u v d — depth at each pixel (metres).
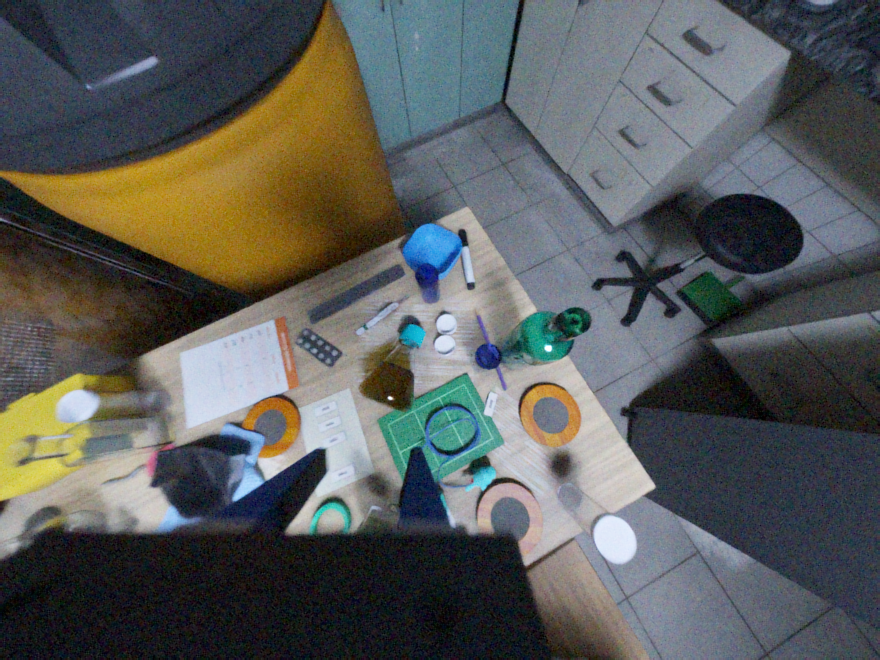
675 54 0.823
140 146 0.397
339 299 0.455
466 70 1.373
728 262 0.806
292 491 0.092
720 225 0.817
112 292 0.762
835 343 0.800
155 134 0.393
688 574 1.020
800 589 0.992
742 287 1.332
